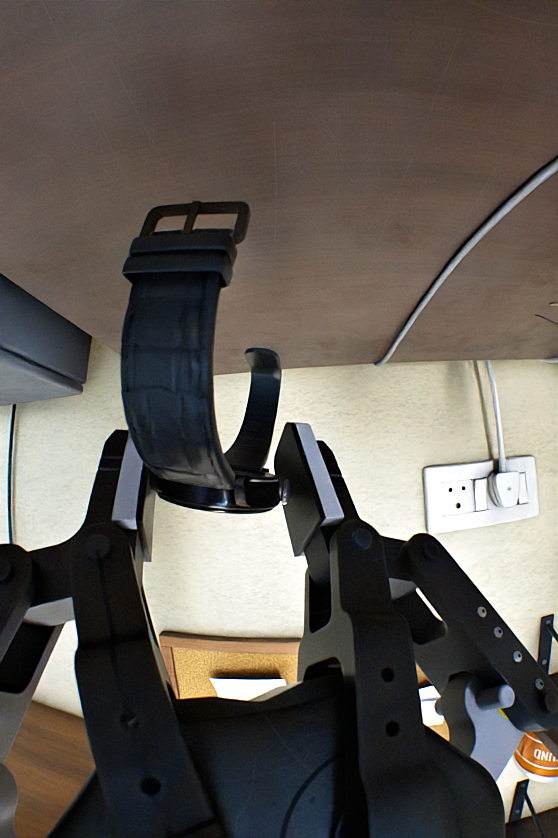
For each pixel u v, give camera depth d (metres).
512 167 0.097
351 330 0.275
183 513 0.394
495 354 0.334
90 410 0.432
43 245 0.129
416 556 0.067
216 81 0.069
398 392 0.401
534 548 0.346
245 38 0.056
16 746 0.240
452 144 0.092
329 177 0.115
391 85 0.071
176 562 0.383
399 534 0.369
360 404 0.402
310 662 0.058
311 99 0.078
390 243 0.160
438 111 0.079
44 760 0.234
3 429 0.443
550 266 0.163
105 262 0.155
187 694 0.336
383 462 0.387
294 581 0.368
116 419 0.426
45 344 0.251
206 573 0.377
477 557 0.353
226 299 0.214
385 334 0.284
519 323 0.252
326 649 0.053
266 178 0.115
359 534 0.066
